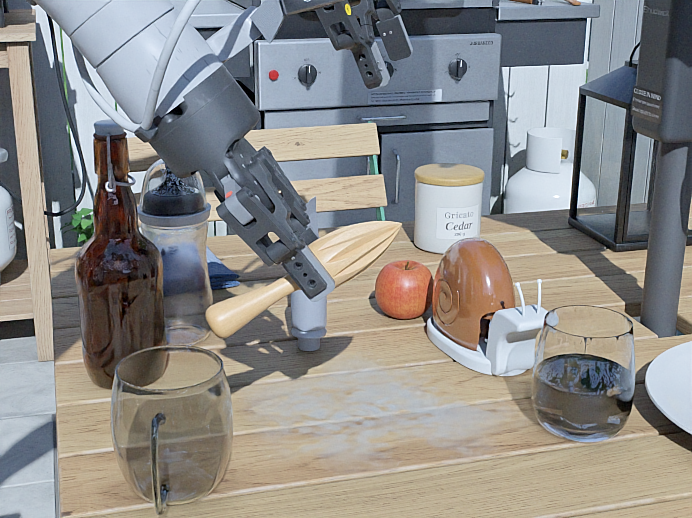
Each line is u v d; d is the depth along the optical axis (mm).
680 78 983
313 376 966
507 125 3607
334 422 882
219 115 694
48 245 3183
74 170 3251
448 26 2677
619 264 1268
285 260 721
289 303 1139
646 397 924
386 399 916
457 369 979
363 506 755
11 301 2832
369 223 762
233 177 696
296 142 1601
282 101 2577
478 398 921
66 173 3247
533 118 3625
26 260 3158
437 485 783
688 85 988
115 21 673
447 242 1290
